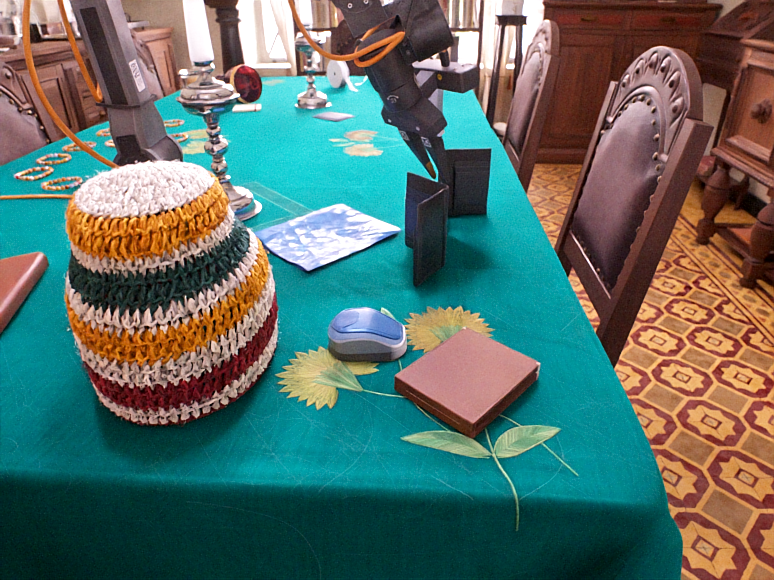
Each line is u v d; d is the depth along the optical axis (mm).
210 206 416
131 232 377
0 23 2552
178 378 418
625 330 936
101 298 396
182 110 1605
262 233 755
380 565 396
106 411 458
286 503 379
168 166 448
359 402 469
